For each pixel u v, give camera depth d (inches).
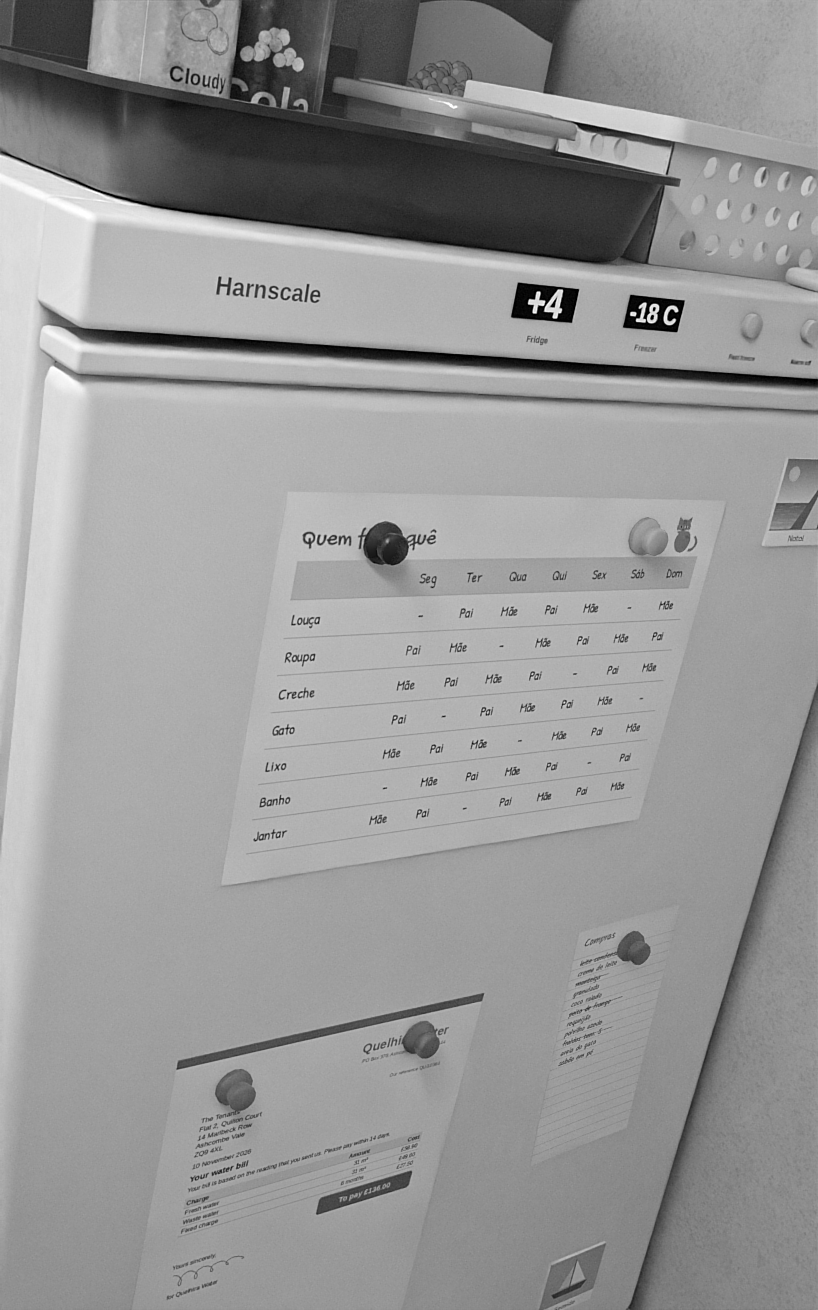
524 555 30.95
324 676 29.13
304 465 26.90
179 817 28.45
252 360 25.41
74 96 25.53
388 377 27.16
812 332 33.26
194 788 28.38
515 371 29.03
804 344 33.52
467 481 29.28
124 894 28.42
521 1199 40.49
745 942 42.85
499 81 44.63
